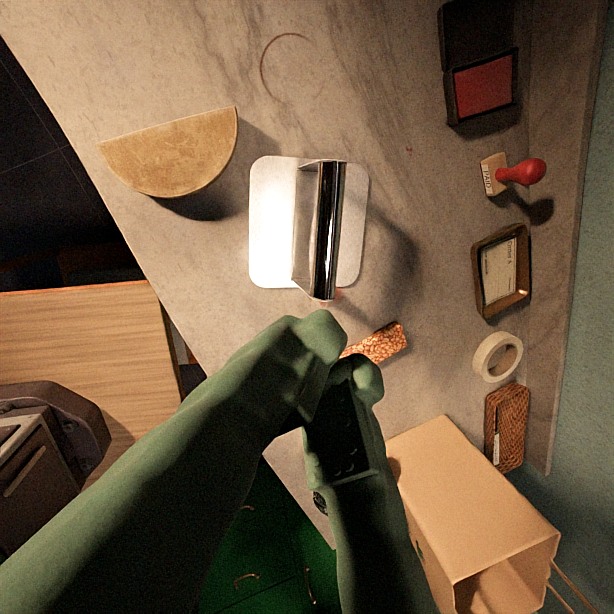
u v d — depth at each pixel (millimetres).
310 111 281
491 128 327
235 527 1217
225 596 992
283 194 304
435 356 442
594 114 288
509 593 421
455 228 367
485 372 454
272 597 942
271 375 62
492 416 504
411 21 268
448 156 329
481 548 313
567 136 302
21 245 970
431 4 266
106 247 911
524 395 506
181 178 255
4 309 381
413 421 490
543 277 405
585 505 531
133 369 460
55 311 399
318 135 292
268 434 51
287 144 289
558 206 342
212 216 300
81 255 901
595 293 358
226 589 1010
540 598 395
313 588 926
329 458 77
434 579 380
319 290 268
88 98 237
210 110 262
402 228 351
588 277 358
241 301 342
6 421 362
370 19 260
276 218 312
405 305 393
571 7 261
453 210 357
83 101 237
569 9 263
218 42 242
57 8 213
